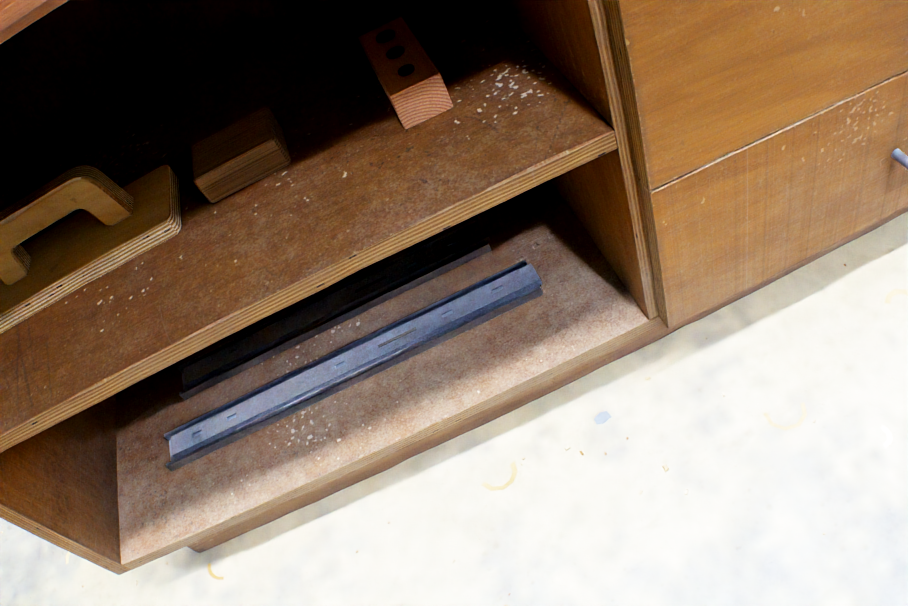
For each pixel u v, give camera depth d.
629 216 0.563
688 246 0.579
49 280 0.572
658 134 0.479
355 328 0.782
